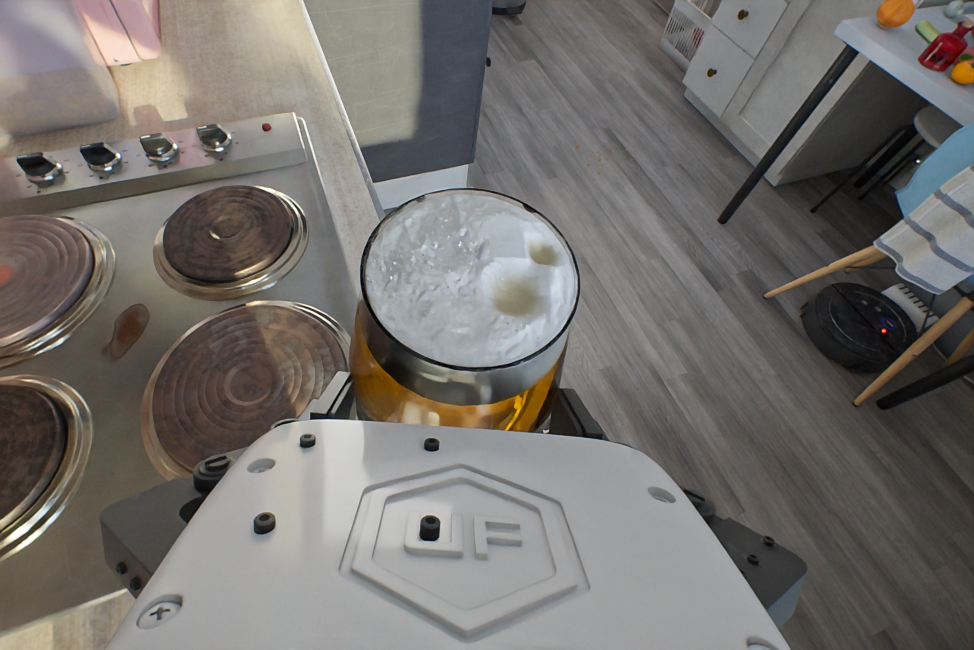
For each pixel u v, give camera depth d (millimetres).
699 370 1552
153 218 586
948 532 1317
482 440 111
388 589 67
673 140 2185
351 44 1309
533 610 66
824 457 1415
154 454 431
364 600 65
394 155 1669
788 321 1673
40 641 361
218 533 78
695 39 2370
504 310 138
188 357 466
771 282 1764
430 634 60
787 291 1745
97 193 594
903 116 1925
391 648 58
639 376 1530
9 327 474
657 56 2566
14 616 363
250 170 633
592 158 2090
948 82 1159
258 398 449
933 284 1140
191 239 545
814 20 1699
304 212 603
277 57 789
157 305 520
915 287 1659
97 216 584
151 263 550
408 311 133
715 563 79
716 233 1884
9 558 386
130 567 100
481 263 138
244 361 467
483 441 111
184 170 616
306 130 687
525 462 103
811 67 1748
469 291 136
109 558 108
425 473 97
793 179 2056
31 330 479
